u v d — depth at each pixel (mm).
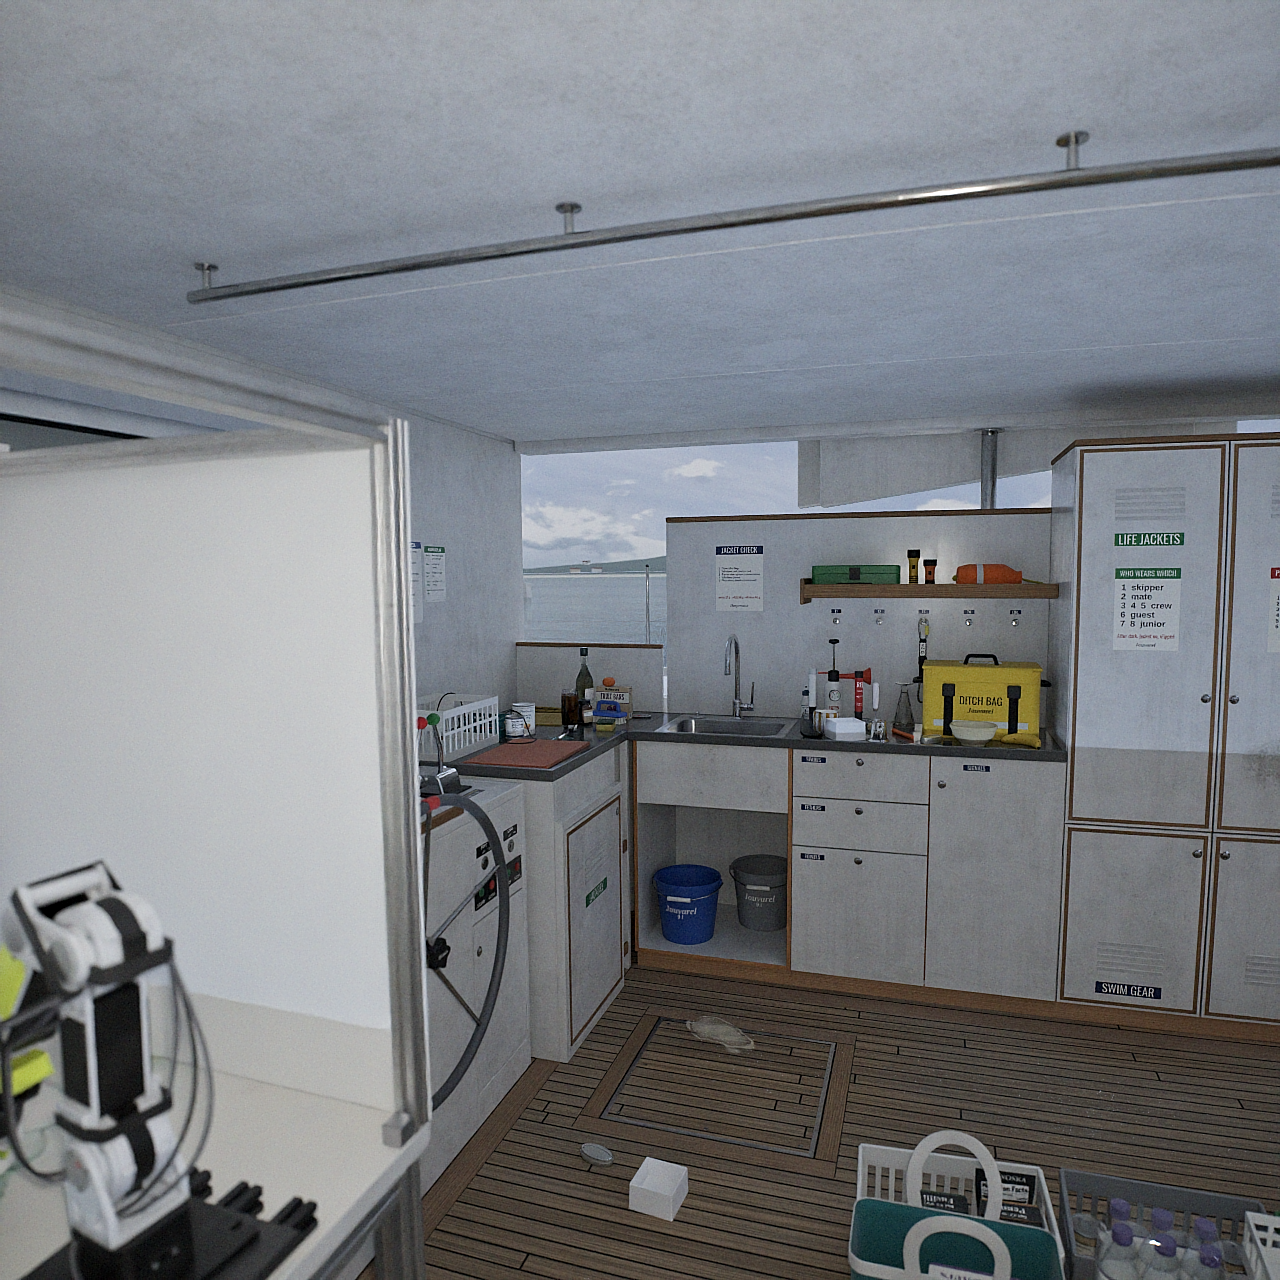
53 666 1224
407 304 1900
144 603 1158
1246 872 2688
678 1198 2057
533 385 2745
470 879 2320
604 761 3060
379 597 1004
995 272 1718
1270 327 2083
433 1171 2151
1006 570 3181
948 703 3135
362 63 988
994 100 1077
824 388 2825
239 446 1050
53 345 602
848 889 3085
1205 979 2748
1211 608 2661
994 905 2935
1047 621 3294
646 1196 2042
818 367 2535
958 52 975
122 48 940
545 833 2657
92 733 1210
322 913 1106
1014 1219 1741
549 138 1175
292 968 1129
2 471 1185
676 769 3248
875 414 3297
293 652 1086
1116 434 3328
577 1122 2404
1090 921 2844
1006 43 956
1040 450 3417
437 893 2160
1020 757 2860
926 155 1227
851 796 3055
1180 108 1085
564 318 2025
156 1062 1208
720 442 3688
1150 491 2685
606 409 3162
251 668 1109
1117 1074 2581
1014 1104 2449
